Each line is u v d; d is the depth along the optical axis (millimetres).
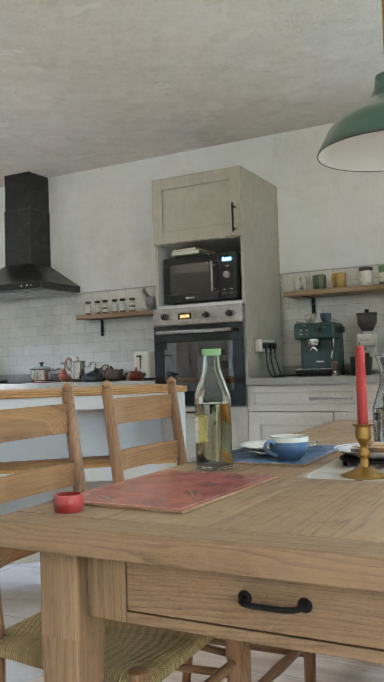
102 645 1187
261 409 4048
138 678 1223
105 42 3308
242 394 4078
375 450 1543
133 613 1115
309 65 3635
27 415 1646
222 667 1544
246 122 4455
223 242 4372
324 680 2210
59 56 3440
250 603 987
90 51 3397
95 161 5180
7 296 5436
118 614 1128
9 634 1441
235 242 4385
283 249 4649
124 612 1123
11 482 1562
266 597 1010
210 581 1051
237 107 4192
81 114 4225
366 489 1290
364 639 944
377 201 4370
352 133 1707
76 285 5365
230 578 1037
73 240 5449
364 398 1433
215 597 1047
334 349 4174
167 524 1053
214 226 4212
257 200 4368
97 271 5338
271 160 4702
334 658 2373
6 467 3076
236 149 4823
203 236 4245
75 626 1135
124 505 1185
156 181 4406
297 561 889
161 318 4315
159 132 4590
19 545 1099
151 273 5117
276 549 903
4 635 1439
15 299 5707
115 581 1132
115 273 5262
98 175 5353
